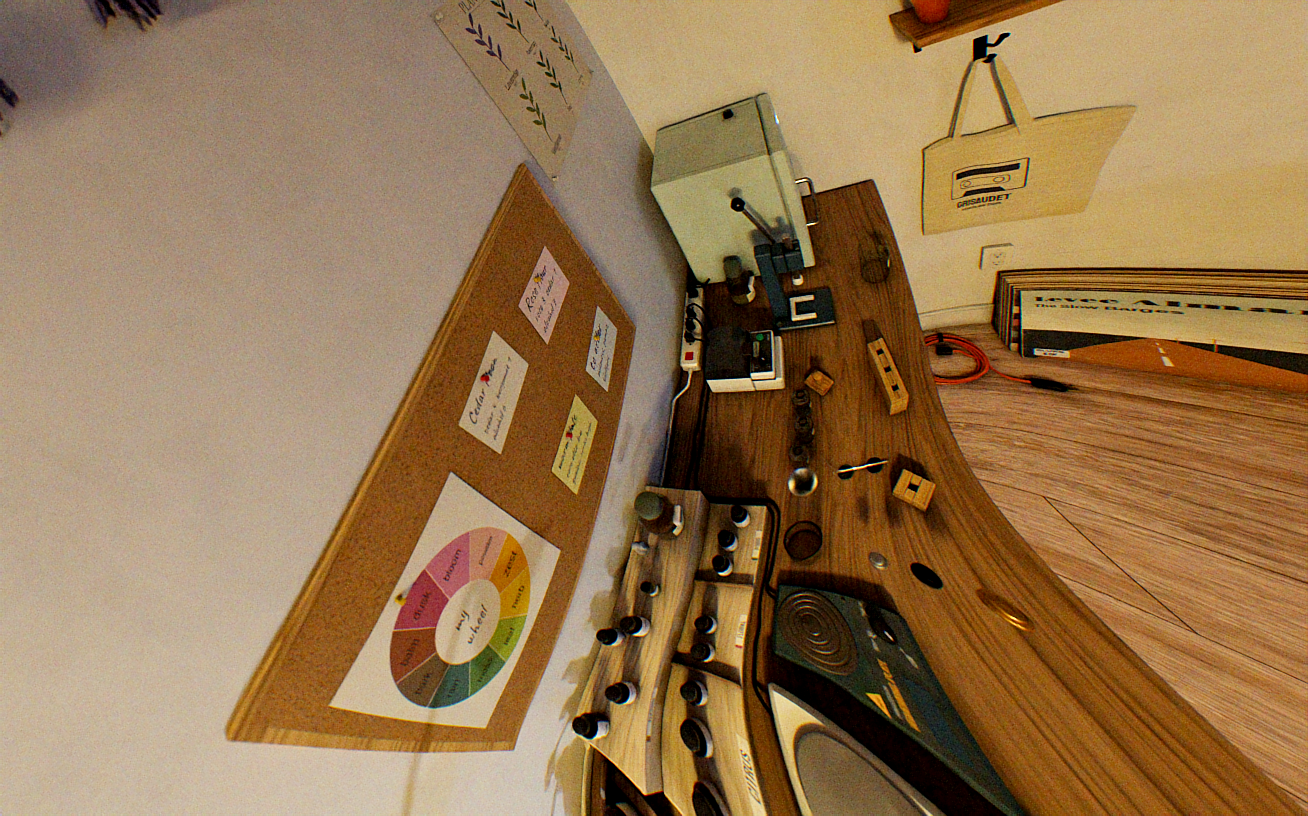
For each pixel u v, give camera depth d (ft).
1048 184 2.464
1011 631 1.328
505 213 2.226
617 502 2.456
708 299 3.886
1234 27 1.926
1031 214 2.640
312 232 1.477
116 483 0.875
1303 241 2.404
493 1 2.772
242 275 1.271
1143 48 2.012
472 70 2.392
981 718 1.275
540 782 1.435
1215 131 2.160
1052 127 2.269
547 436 2.046
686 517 2.285
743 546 2.083
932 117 2.712
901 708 1.298
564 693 1.718
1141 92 2.116
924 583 1.365
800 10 2.891
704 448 2.910
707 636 1.770
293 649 0.979
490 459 1.744
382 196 1.734
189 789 0.720
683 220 3.602
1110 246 2.662
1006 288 3.052
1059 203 2.524
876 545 1.629
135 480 0.912
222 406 1.132
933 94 2.598
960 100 2.447
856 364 2.489
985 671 1.309
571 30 3.667
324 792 0.887
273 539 1.111
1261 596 2.310
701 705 1.521
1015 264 3.008
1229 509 2.456
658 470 2.961
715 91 3.720
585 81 3.560
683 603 1.952
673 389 3.463
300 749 0.880
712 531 2.297
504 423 1.852
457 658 1.339
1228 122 2.130
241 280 1.265
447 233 1.947
